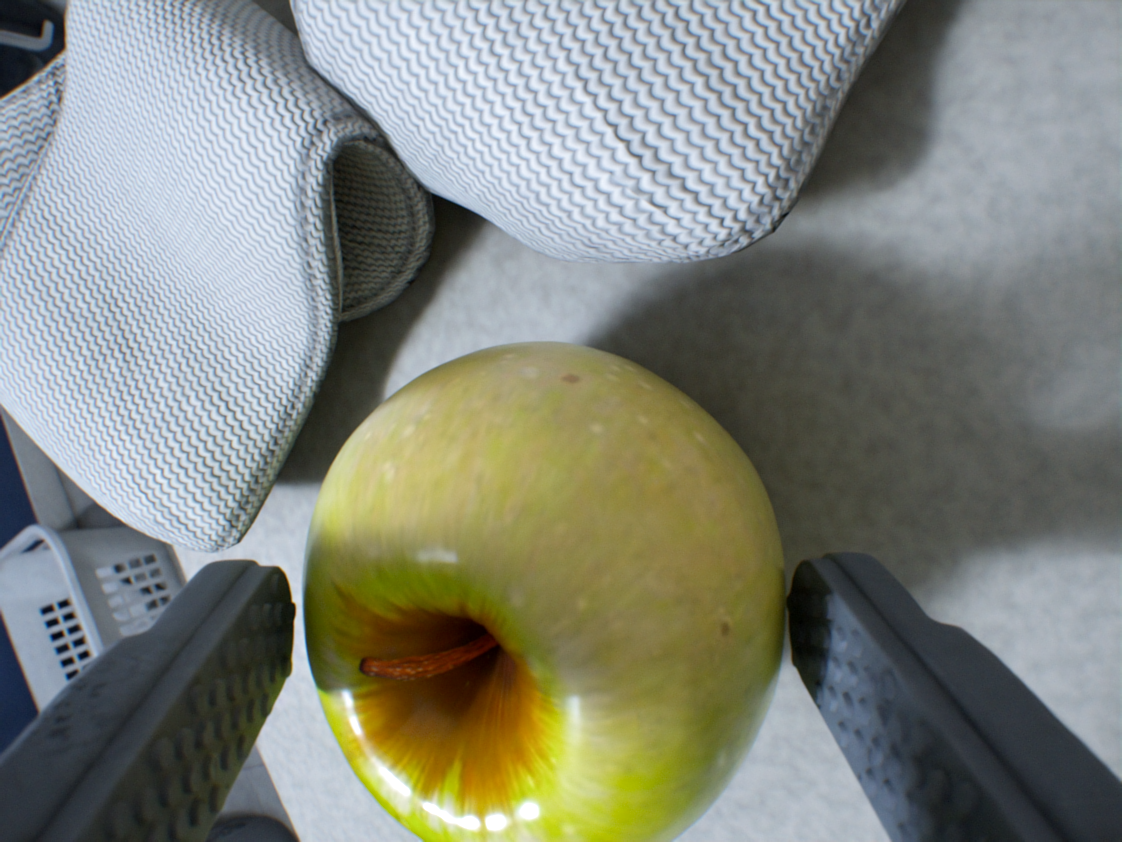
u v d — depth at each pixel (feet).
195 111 0.402
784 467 0.443
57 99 0.533
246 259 0.459
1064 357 0.367
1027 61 0.356
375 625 0.299
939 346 0.395
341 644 0.303
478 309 0.528
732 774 0.293
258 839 5.242
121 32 0.429
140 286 0.522
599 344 0.489
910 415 0.406
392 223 0.499
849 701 0.279
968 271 0.383
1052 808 0.177
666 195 0.325
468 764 0.297
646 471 0.281
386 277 0.525
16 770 0.186
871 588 0.296
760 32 0.323
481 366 0.328
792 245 0.424
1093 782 0.184
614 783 0.259
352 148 0.433
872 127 0.396
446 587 0.277
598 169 0.328
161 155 0.441
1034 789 0.184
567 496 0.269
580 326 0.493
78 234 0.518
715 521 0.283
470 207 0.416
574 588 0.257
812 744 0.456
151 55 0.416
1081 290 0.360
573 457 0.279
